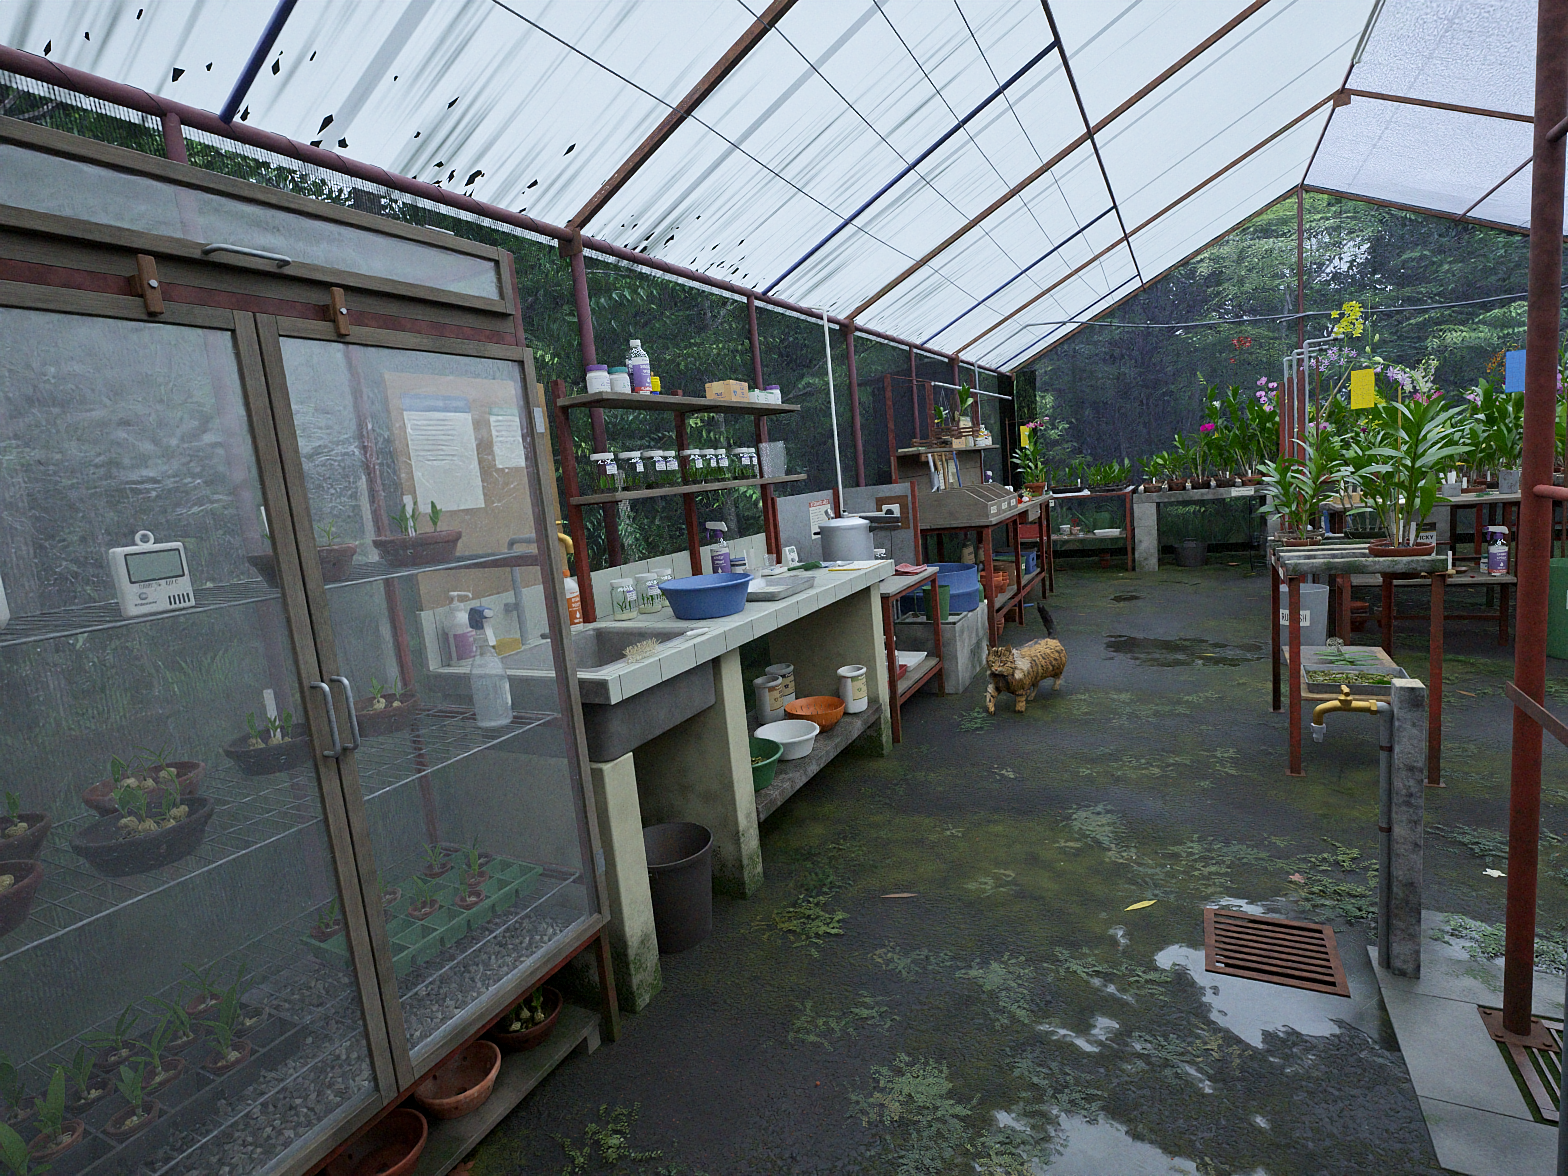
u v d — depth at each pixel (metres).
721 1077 1.675
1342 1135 1.393
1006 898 2.240
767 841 2.738
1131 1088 1.540
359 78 1.791
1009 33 2.857
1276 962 1.855
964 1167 1.406
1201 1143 1.405
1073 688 4.122
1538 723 1.474
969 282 5.270
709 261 3.333
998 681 3.823
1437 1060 1.529
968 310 5.706
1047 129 3.740
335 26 1.656
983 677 4.496
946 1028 1.753
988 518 4.819
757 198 3.055
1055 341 8.592
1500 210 6.503
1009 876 2.354
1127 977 1.860
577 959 1.969
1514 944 1.550
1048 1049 1.662
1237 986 1.793
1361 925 1.964
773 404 3.231
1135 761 3.103
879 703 3.368
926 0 2.480
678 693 2.082
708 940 2.182
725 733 2.303
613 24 1.994
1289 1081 1.519
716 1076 1.679
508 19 1.834
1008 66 3.052
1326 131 6.089
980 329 6.572
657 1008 1.918
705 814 2.390
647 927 1.944
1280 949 1.899
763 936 2.174
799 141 2.842
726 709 2.290
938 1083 1.601
